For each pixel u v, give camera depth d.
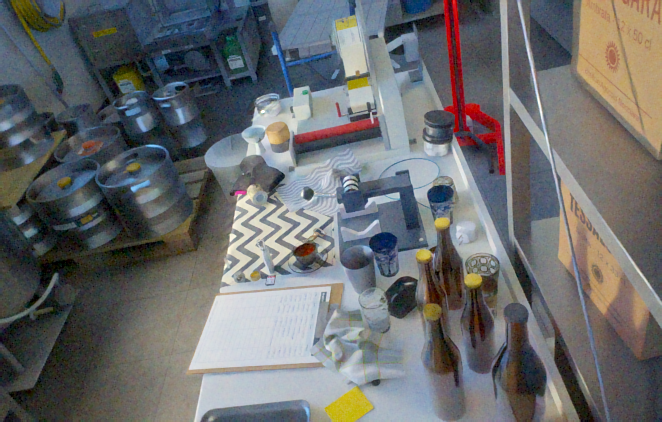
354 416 1.007
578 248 0.991
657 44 0.664
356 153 1.681
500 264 1.194
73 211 2.847
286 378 1.108
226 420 1.062
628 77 0.751
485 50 4.220
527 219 1.148
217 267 2.852
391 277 1.265
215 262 2.889
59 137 3.347
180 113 3.470
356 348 1.114
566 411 0.888
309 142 1.679
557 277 1.058
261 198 1.630
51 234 3.088
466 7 5.039
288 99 2.184
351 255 1.247
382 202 1.502
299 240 1.449
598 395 0.856
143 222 2.884
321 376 1.093
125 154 3.039
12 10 3.777
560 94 0.906
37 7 3.819
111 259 3.085
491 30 4.496
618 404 0.838
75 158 3.231
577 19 0.879
